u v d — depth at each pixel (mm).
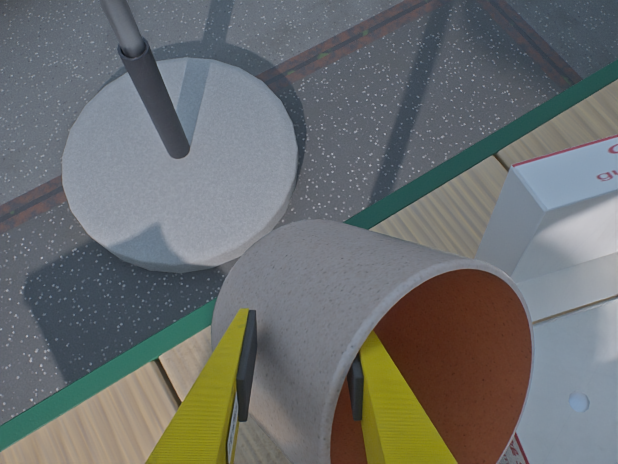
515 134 332
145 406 273
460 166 324
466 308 171
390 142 1214
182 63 1201
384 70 1287
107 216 1062
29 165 1188
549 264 254
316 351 121
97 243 1121
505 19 1347
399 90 1266
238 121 1145
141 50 808
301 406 121
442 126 1230
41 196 1160
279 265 154
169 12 1351
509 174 176
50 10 1352
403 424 92
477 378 170
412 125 1231
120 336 1049
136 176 1096
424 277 121
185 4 1361
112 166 1104
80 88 1265
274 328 138
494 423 161
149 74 848
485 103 1254
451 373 180
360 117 1238
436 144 1212
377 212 312
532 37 1326
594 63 1298
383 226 310
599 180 166
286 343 132
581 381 277
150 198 1077
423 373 190
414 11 1355
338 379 113
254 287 156
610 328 288
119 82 1183
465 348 176
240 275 166
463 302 171
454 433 168
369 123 1232
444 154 1203
